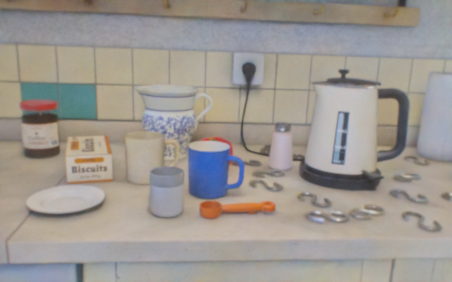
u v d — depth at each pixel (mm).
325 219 717
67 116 1159
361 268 684
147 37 1132
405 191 850
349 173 867
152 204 695
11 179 853
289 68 1180
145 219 690
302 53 1181
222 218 706
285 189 857
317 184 886
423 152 1141
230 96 1186
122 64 1137
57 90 1139
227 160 786
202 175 772
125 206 740
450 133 1091
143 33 1128
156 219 692
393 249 663
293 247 645
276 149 975
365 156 868
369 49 1195
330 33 1174
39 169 923
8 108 1140
